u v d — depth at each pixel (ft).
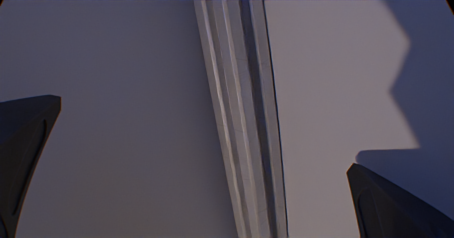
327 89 0.375
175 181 0.454
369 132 0.350
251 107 0.423
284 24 0.386
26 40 0.283
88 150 0.361
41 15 0.286
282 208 0.524
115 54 0.356
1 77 0.272
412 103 0.292
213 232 0.528
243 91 0.407
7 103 0.236
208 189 0.498
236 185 0.502
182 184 0.463
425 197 0.312
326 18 0.336
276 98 0.451
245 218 0.533
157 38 0.386
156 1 0.372
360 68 0.328
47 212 0.339
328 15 0.332
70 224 0.362
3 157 0.178
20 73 0.287
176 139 0.439
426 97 0.275
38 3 0.279
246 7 0.390
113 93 0.366
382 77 0.310
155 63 0.392
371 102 0.333
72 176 0.354
